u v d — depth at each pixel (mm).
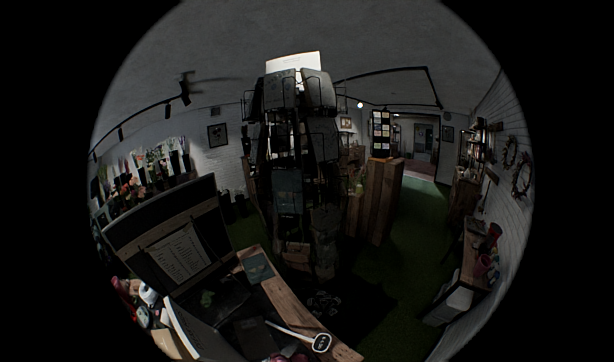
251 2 222
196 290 353
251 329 267
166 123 1632
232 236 2024
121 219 90
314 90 416
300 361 144
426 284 917
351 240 1883
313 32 673
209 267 415
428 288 855
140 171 1272
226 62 886
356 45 837
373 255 1557
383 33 552
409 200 2720
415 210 2324
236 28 442
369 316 812
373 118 1274
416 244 1538
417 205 2456
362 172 1682
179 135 1924
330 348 212
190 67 664
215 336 162
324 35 717
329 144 517
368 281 1203
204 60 680
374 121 1276
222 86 1461
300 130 822
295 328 294
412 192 3041
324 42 832
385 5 216
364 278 1250
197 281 356
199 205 336
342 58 1146
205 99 1708
